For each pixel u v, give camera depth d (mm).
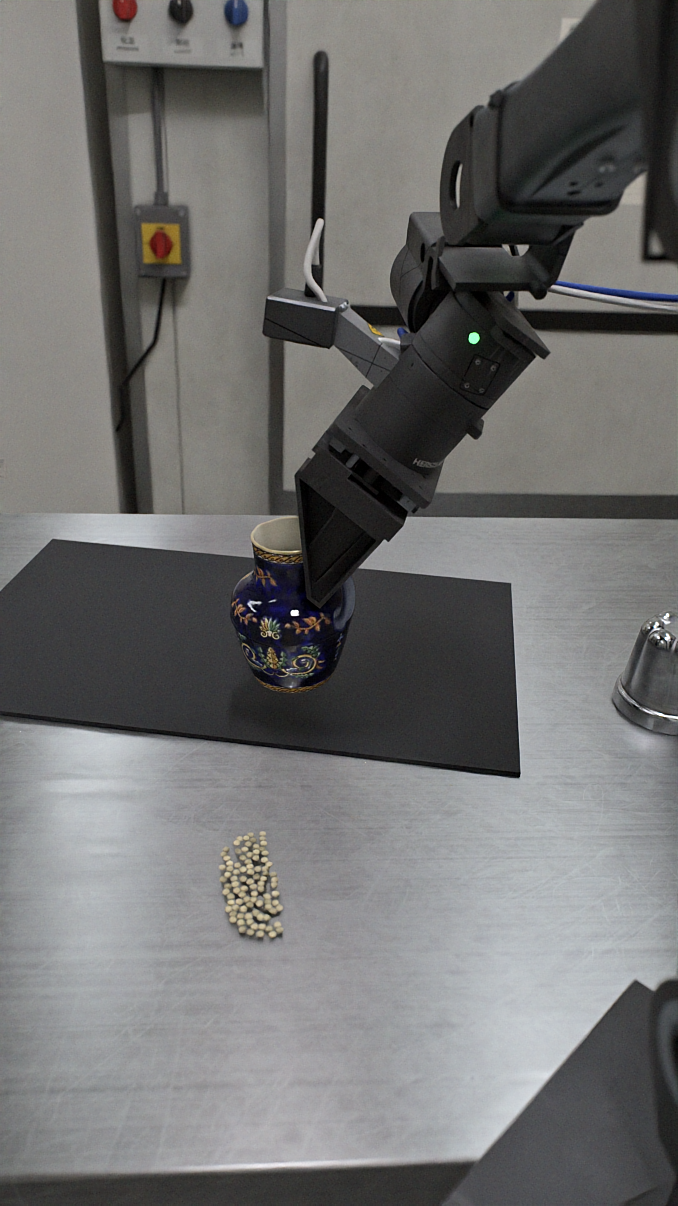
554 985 480
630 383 1944
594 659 765
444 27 1611
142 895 523
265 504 2127
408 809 595
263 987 472
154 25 1584
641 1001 431
